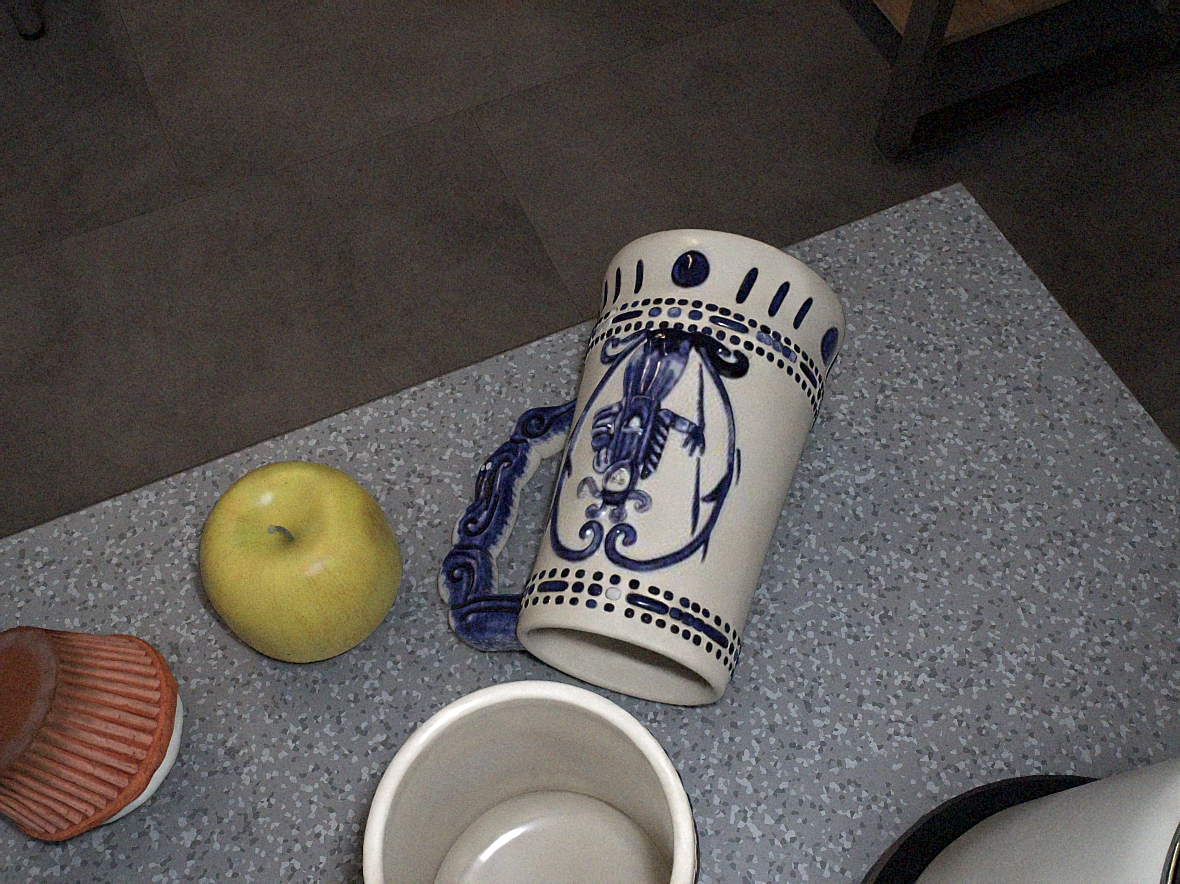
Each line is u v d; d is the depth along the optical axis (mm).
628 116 1870
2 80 1925
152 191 1804
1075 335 552
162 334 1670
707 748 458
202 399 1615
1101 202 1766
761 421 432
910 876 421
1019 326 555
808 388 452
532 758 370
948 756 455
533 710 313
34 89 1914
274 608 426
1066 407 533
